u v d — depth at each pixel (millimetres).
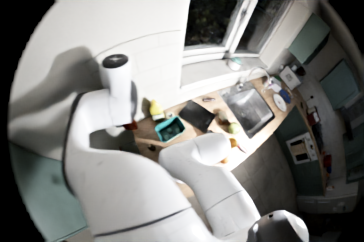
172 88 606
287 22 408
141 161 88
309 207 946
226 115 796
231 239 74
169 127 711
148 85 481
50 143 240
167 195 70
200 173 238
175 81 563
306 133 1133
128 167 73
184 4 197
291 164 1657
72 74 180
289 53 818
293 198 1450
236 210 147
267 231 52
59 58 95
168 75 494
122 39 222
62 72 138
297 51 601
